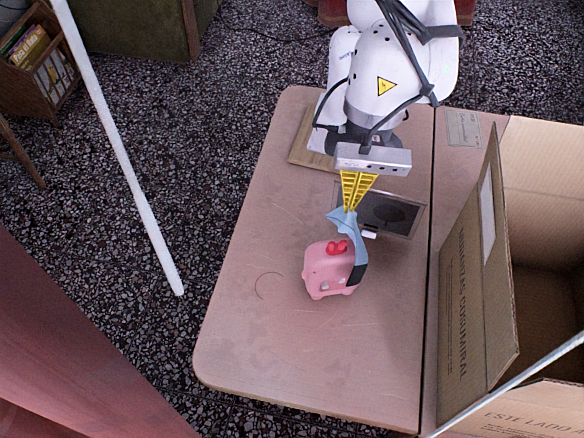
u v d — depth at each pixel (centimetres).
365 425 142.1
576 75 242.4
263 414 143.9
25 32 212.4
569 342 17.4
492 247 57.7
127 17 215.3
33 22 215.6
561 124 63.2
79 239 181.2
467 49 254.5
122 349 155.7
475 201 72.0
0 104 208.0
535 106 227.6
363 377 77.1
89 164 204.0
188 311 163.9
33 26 204.6
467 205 76.1
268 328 82.2
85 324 35.5
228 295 85.9
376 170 54.8
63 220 186.4
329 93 59.0
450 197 99.2
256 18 270.9
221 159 205.9
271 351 79.8
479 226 68.2
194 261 175.7
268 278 88.0
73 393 43.2
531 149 66.9
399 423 72.9
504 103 228.6
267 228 94.6
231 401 146.1
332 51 86.3
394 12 46.7
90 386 43.7
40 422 87.2
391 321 82.9
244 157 206.6
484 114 114.5
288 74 240.6
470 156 106.2
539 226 78.5
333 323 82.7
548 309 83.7
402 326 82.3
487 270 59.7
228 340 80.9
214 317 83.4
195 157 206.5
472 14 260.6
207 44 255.8
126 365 44.5
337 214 72.5
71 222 185.9
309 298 85.6
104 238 181.5
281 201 98.6
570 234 78.4
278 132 110.7
